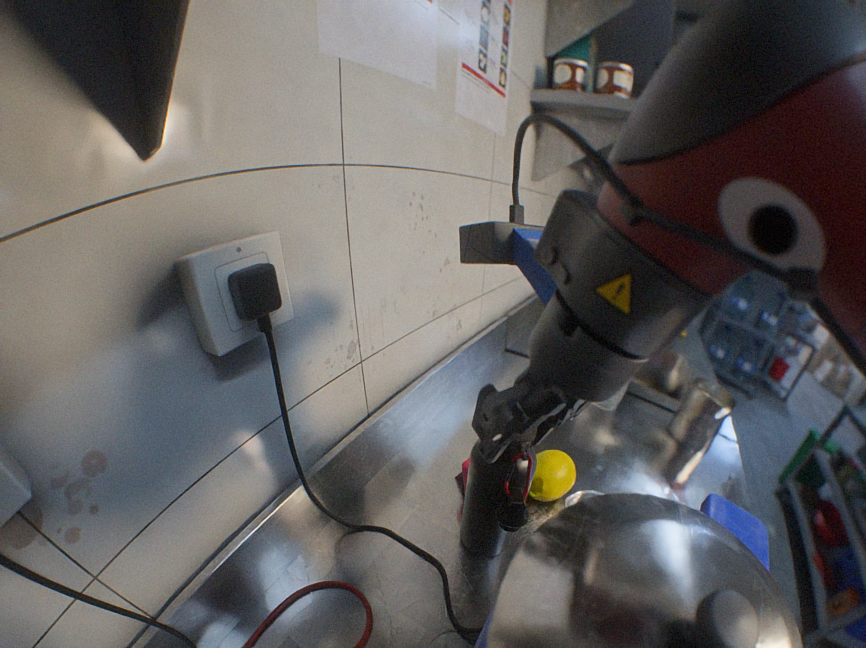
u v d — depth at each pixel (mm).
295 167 206
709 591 158
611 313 142
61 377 129
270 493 372
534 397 217
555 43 335
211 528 306
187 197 149
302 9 101
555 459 463
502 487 327
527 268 203
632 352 155
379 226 334
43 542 141
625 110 360
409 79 223
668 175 78
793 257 63
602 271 131
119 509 202
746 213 66
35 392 115
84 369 143
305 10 103
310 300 307
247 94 129
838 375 3314
